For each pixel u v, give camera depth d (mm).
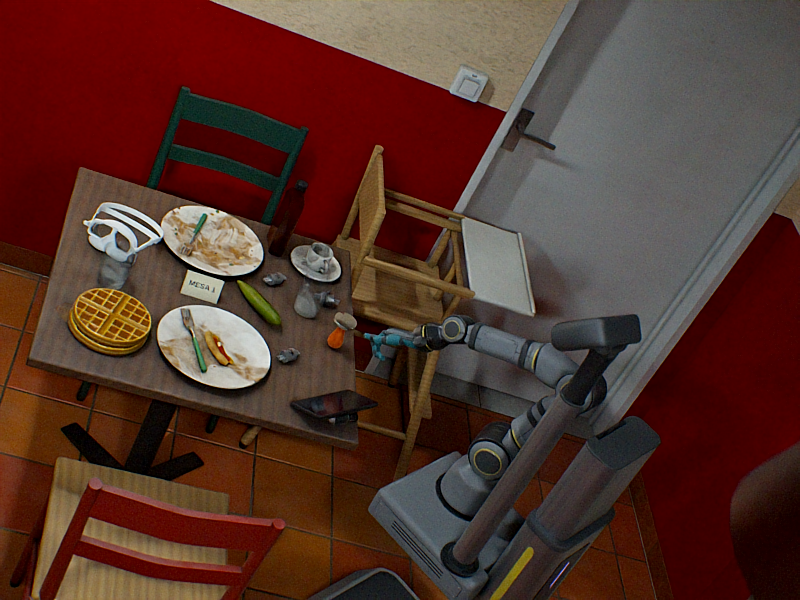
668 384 4345
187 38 3472
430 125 3673
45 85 3544
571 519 2517
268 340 2965
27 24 3427
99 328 2695
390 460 3973
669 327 4250
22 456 3369
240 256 3159
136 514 2315
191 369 2753
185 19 3436
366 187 3591
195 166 3728
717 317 4170
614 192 3976
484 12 3458
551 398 2606
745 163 3928
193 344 2830
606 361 2298
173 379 2728
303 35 3480
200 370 2770
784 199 3886
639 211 4025
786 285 3846
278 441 3826
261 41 3486
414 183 3796
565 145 3862
